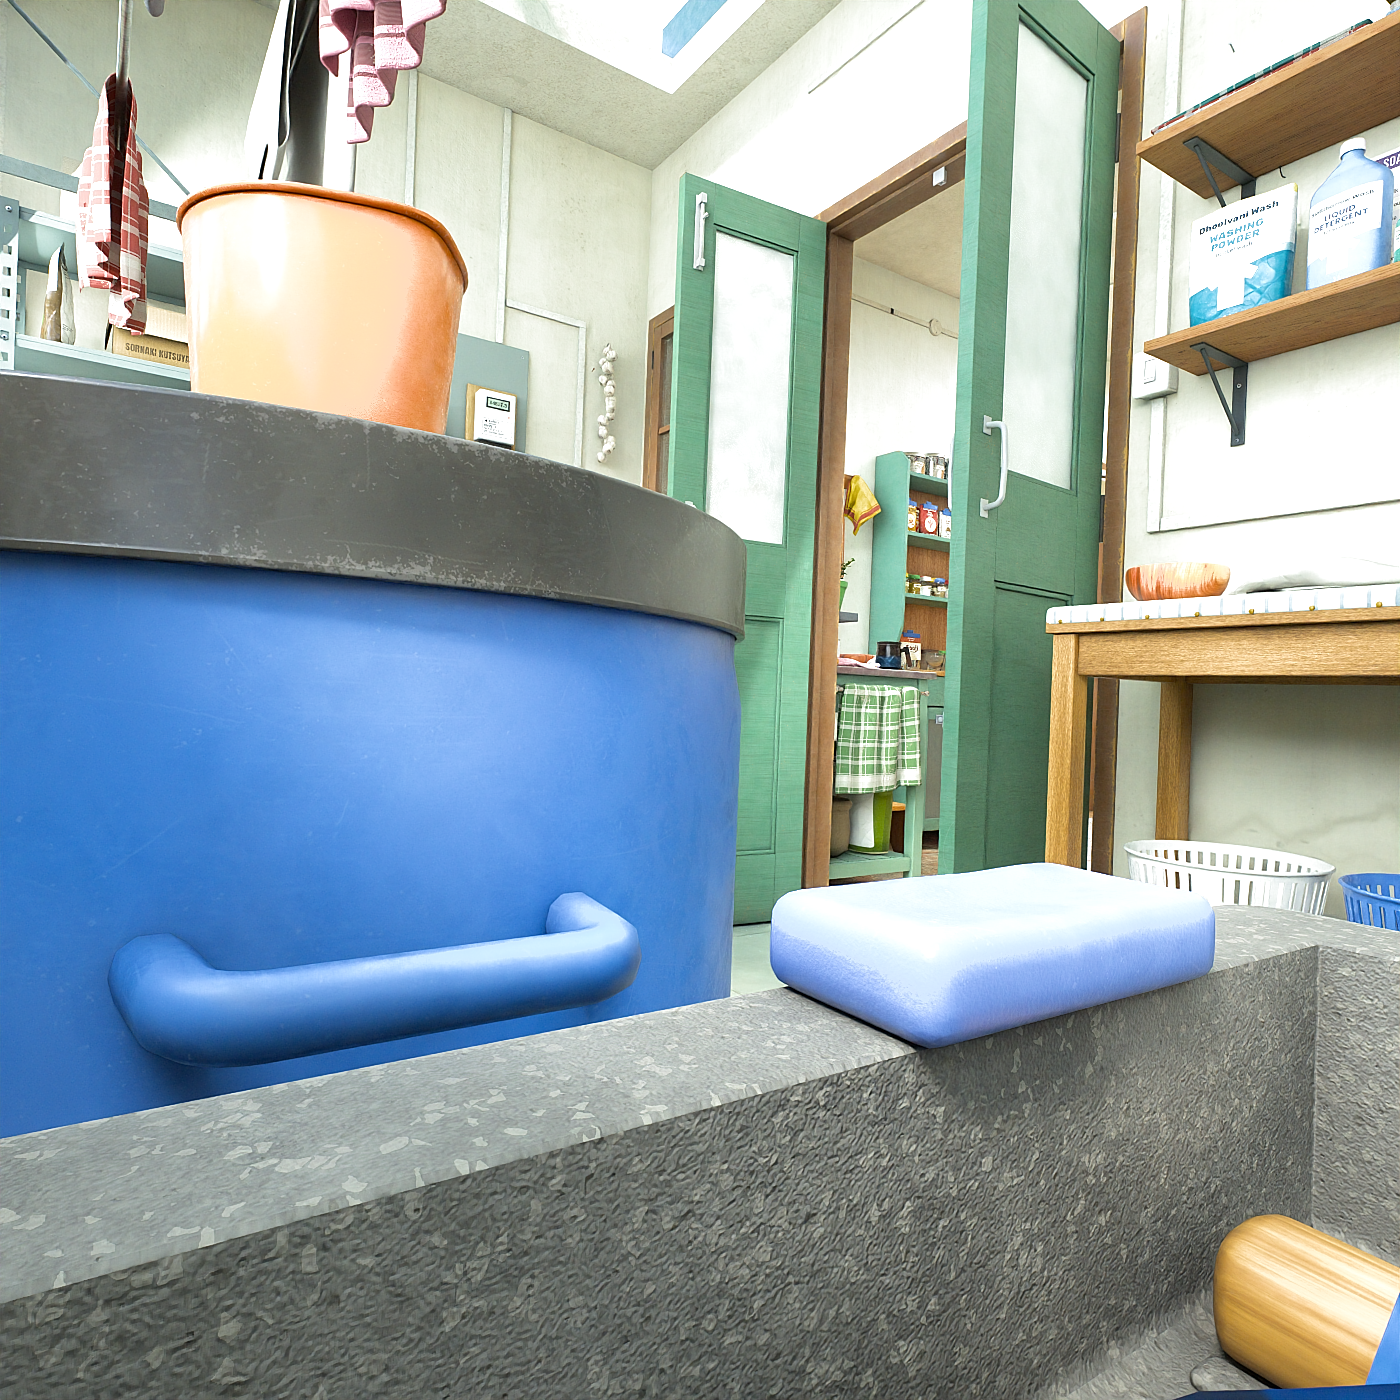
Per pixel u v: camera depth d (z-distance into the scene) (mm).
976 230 1610
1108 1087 207
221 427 202
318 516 210
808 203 2749
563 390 3348
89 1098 194
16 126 2444
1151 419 1815
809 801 2695
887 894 206
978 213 1609
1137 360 1812
